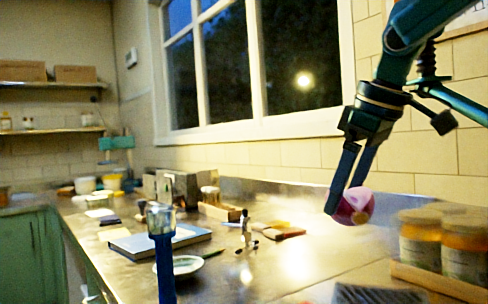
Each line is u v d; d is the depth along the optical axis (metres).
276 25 2.804
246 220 0.777
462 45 0.723
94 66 2.840
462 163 0.741
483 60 0.693
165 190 1.281
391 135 0.877
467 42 0.715
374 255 0.699
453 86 0.744
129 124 2.924
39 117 2.833
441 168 0.779
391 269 0.593
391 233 0.836
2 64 2.514
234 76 3.413
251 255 0.750
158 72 2.362
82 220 1.244
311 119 1.221
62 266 1.757
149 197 1.478
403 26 0.376
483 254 0.485
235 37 3.923
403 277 0.575
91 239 0.975
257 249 0.787
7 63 2.531
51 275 2.291
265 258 0.726
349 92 0.973
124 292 0.606
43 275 2.267
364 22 0.918
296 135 1.150
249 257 0.739
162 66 2.377
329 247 0.767
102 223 1.127
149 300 0.568
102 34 3.100
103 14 3.105
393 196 0.867
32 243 2.200
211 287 0.602
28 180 2.790
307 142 1.135
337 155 1.032
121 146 2.184
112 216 1.197
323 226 0.941
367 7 0.907
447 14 0.354
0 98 2.700
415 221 0.556
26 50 2.793
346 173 0.458
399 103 0.433
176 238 0.859
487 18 0.670
